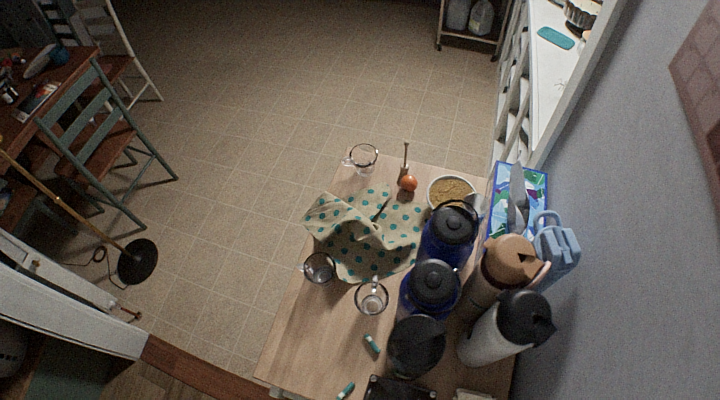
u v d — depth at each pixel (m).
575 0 1.139
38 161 1.970
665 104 0.319
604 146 0.476
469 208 0.611
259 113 2.154
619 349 0.316
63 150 1.125
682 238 0.260
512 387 0.610
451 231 0.517
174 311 1.507
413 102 2.178
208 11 2.947
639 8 0.391
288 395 0.656
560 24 1.208
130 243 1.670
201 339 1.444
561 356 0.452
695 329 0.213
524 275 0.432
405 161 0.797
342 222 0.703
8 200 1.304
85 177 1.293
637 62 0.394
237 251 1.670
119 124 1.539
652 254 0.304
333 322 0.662
